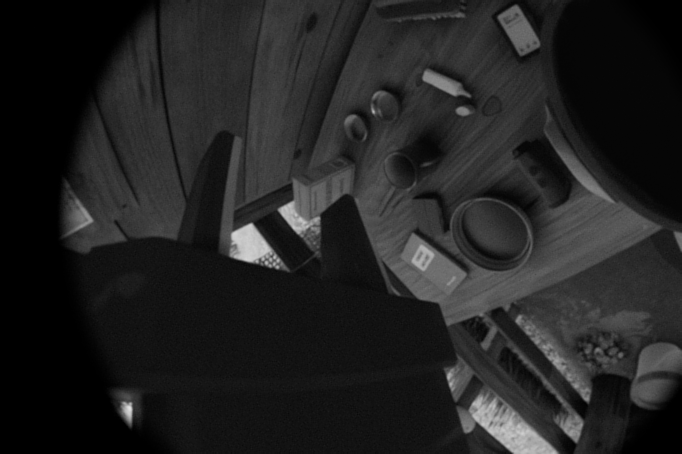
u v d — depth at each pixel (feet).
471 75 1.444
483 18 1.226
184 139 1.550
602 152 0.851
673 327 3.164
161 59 1.026
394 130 1.986
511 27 1.089
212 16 1.042
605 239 1.383
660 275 3.094
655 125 0.937
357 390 0.174
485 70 1.380
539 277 1.805
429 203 2.029
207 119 1.586
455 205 1.980
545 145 1.384
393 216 2.454
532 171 1.278
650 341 3.542
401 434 0.176
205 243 0.177
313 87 2.168
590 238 1.445
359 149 2.308
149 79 1.038
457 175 1.848
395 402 0.192
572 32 0.806
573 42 0.884
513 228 1.750
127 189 1.370
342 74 2.009
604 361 3.960
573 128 0.705
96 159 1.036
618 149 1.030
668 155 0.886
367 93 1.962
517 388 4.139
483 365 4.122
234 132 1.890
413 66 1.631
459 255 2.189
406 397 0.204
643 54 0.826
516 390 4.109
